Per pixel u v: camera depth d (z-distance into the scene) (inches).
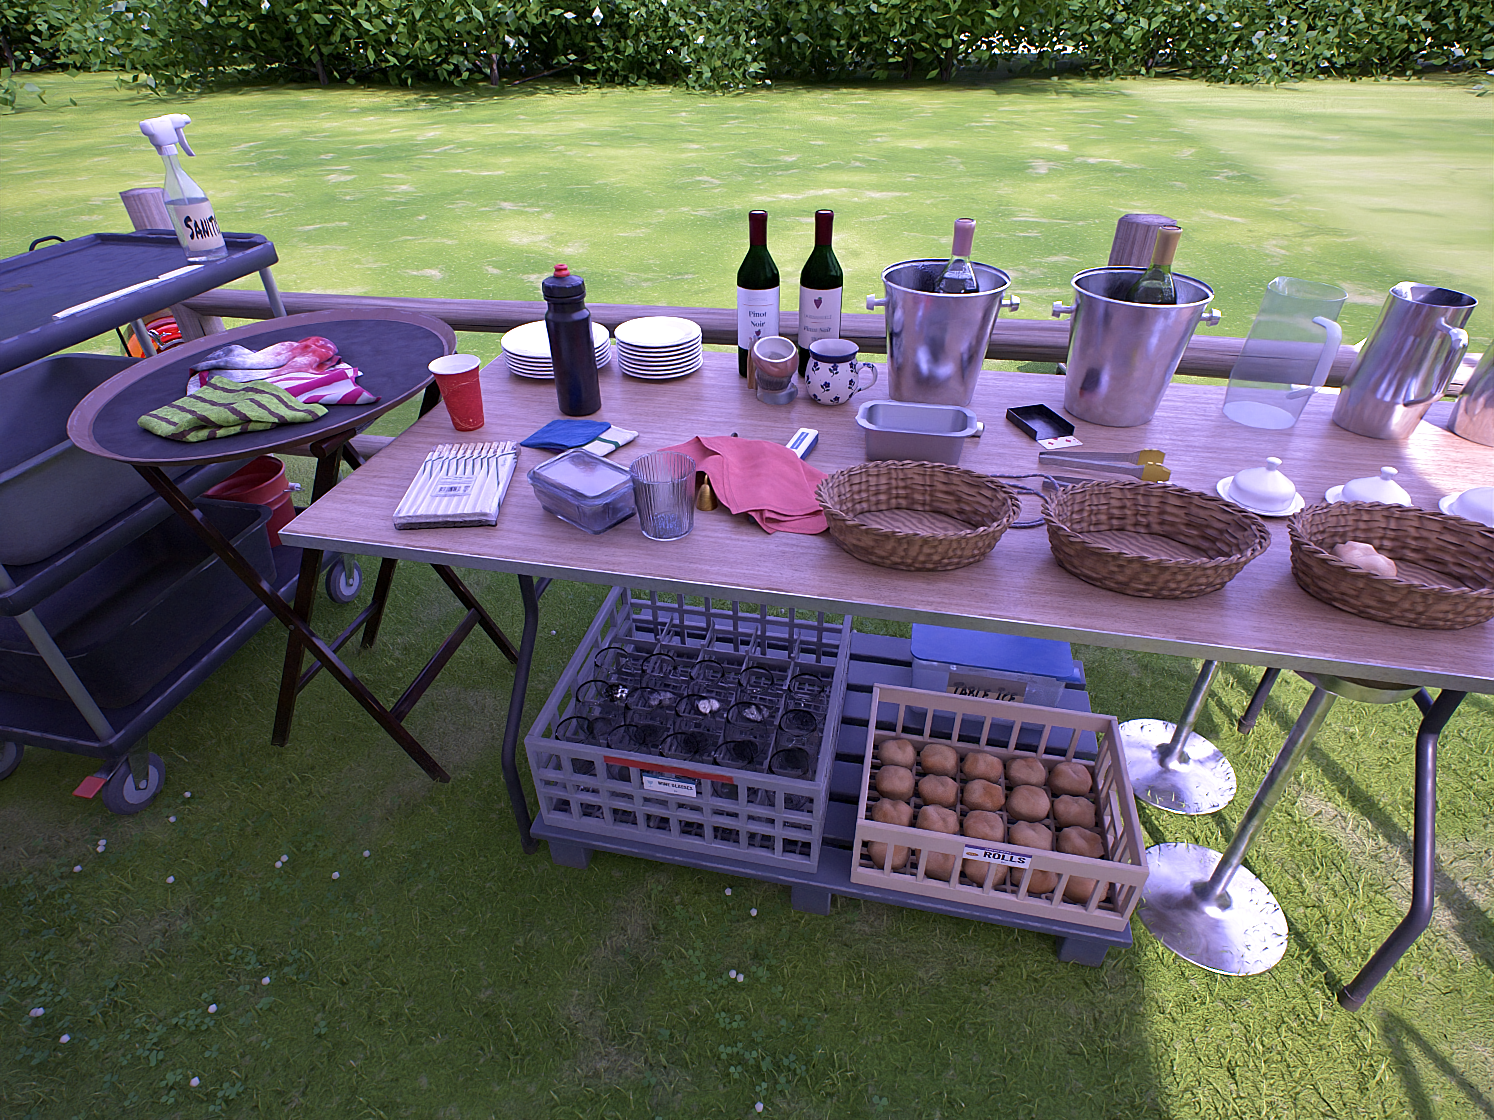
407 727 72.02
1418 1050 49.29
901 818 56.02
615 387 58.38
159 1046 49.87
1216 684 75.22
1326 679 41.20
